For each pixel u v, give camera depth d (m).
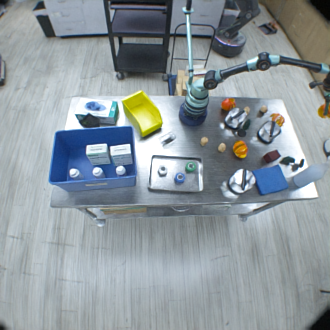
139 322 1.471
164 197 1.009
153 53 2.564
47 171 1.996
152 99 1.288
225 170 1.089
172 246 1.741
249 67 0.822
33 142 2.136
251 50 3.037
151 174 1.059
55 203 0.971
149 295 1.564
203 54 2.906
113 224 1.802
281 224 1.855
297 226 1.849
